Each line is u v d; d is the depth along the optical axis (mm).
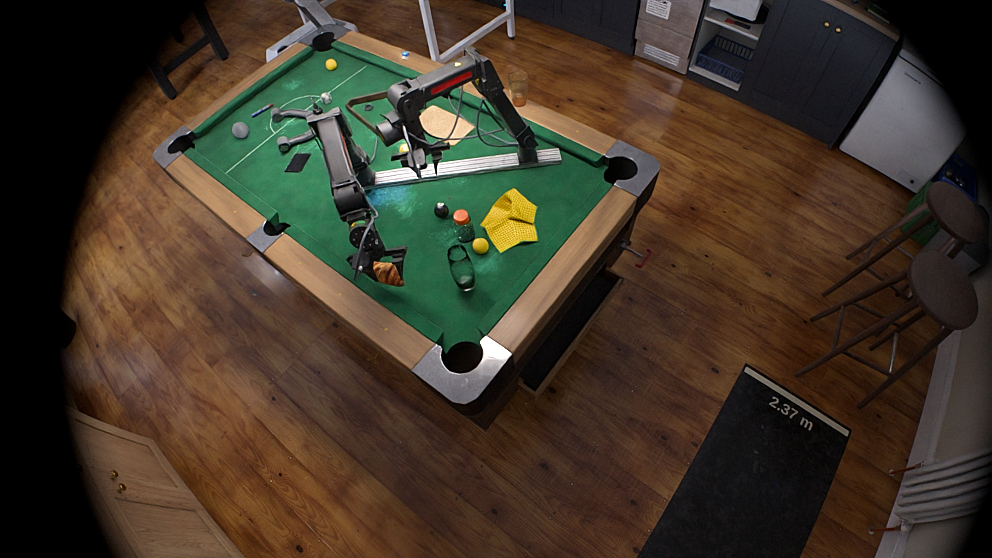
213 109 1639
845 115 2359
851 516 1683
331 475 1800
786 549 1638
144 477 1468
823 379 1951
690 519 1704
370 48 1768
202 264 2295
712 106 2786
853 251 2181
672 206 2402
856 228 2338
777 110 2626
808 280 2186
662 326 2081
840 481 1748
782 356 2004
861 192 2461
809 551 1633
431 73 1013
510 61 3021
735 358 2005
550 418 1896
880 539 1634
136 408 1927
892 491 1717
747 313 2106
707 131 2674
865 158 2492
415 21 3322
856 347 2017
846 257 2240
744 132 2675
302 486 1779
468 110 1613
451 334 1206
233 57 3258
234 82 3075
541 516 1724
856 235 2315
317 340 2075
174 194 2553
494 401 1391
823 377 1955
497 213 1381
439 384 1099
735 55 2868
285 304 2167
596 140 1474
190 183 1446
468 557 1661
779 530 1671
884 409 1878
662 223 2350
